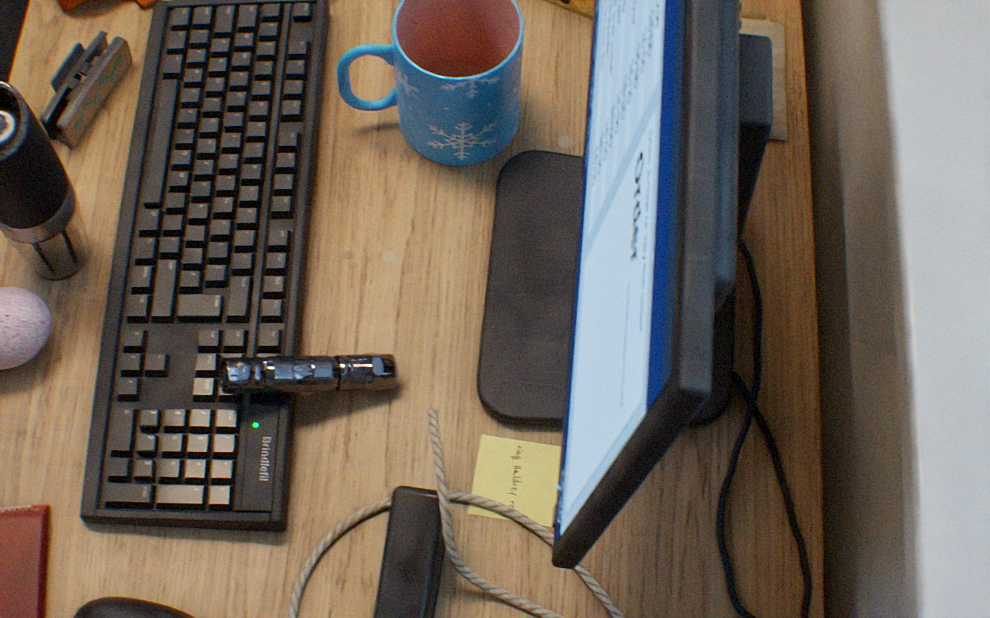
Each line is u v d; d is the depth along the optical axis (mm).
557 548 890
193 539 1038
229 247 1110
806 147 1183
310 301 1118
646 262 745
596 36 1036
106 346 1081
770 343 1110
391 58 1100
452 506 1053
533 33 1223
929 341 838
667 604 1026
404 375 1094
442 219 1149
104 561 1030
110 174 1161
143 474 1034
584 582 1032
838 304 1185
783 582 1033
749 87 849
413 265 1132
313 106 1159
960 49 925
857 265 1125
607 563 1038
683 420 669
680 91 719
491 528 1047
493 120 1123
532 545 1042
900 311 857
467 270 1131
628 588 1030
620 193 849
